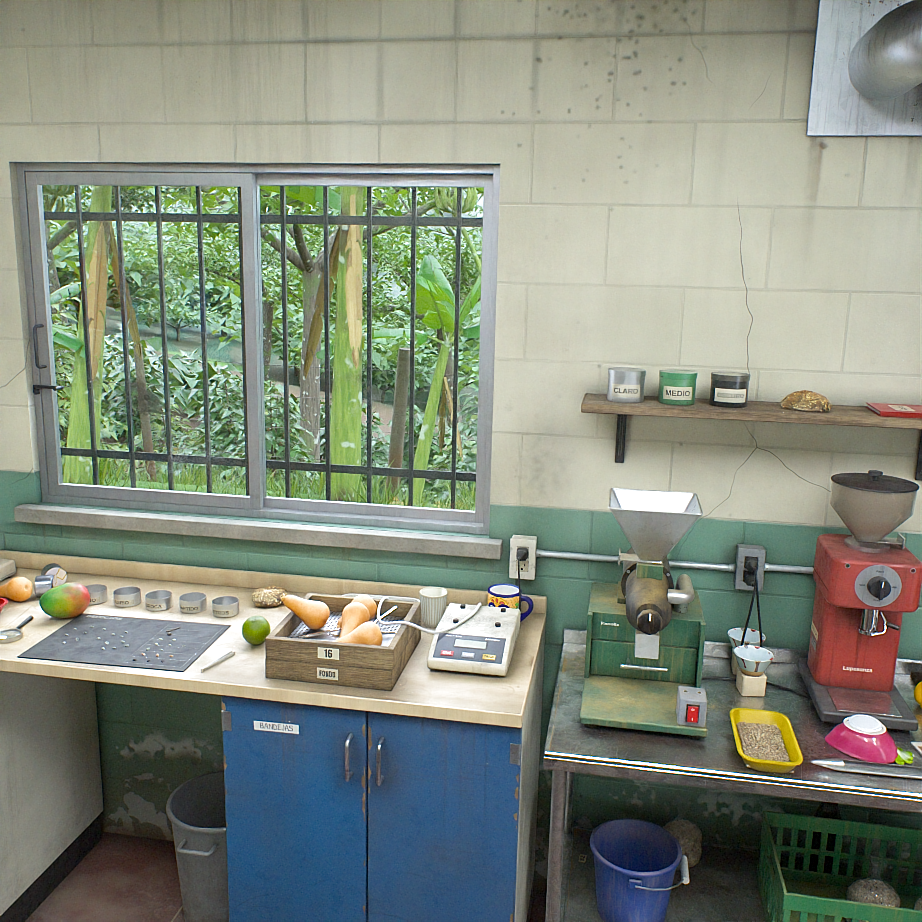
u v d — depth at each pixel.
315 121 2.350
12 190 2.543
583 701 2.080
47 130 2.484
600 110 2.221
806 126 2.147
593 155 2.245
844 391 2.253
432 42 2.259
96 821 2.857
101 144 2.465
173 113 2.412
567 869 2.403
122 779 2.876
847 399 2.255
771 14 2.112
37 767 2.539
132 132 2.442
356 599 2.225
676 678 2.179
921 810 1.803
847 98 2.109
